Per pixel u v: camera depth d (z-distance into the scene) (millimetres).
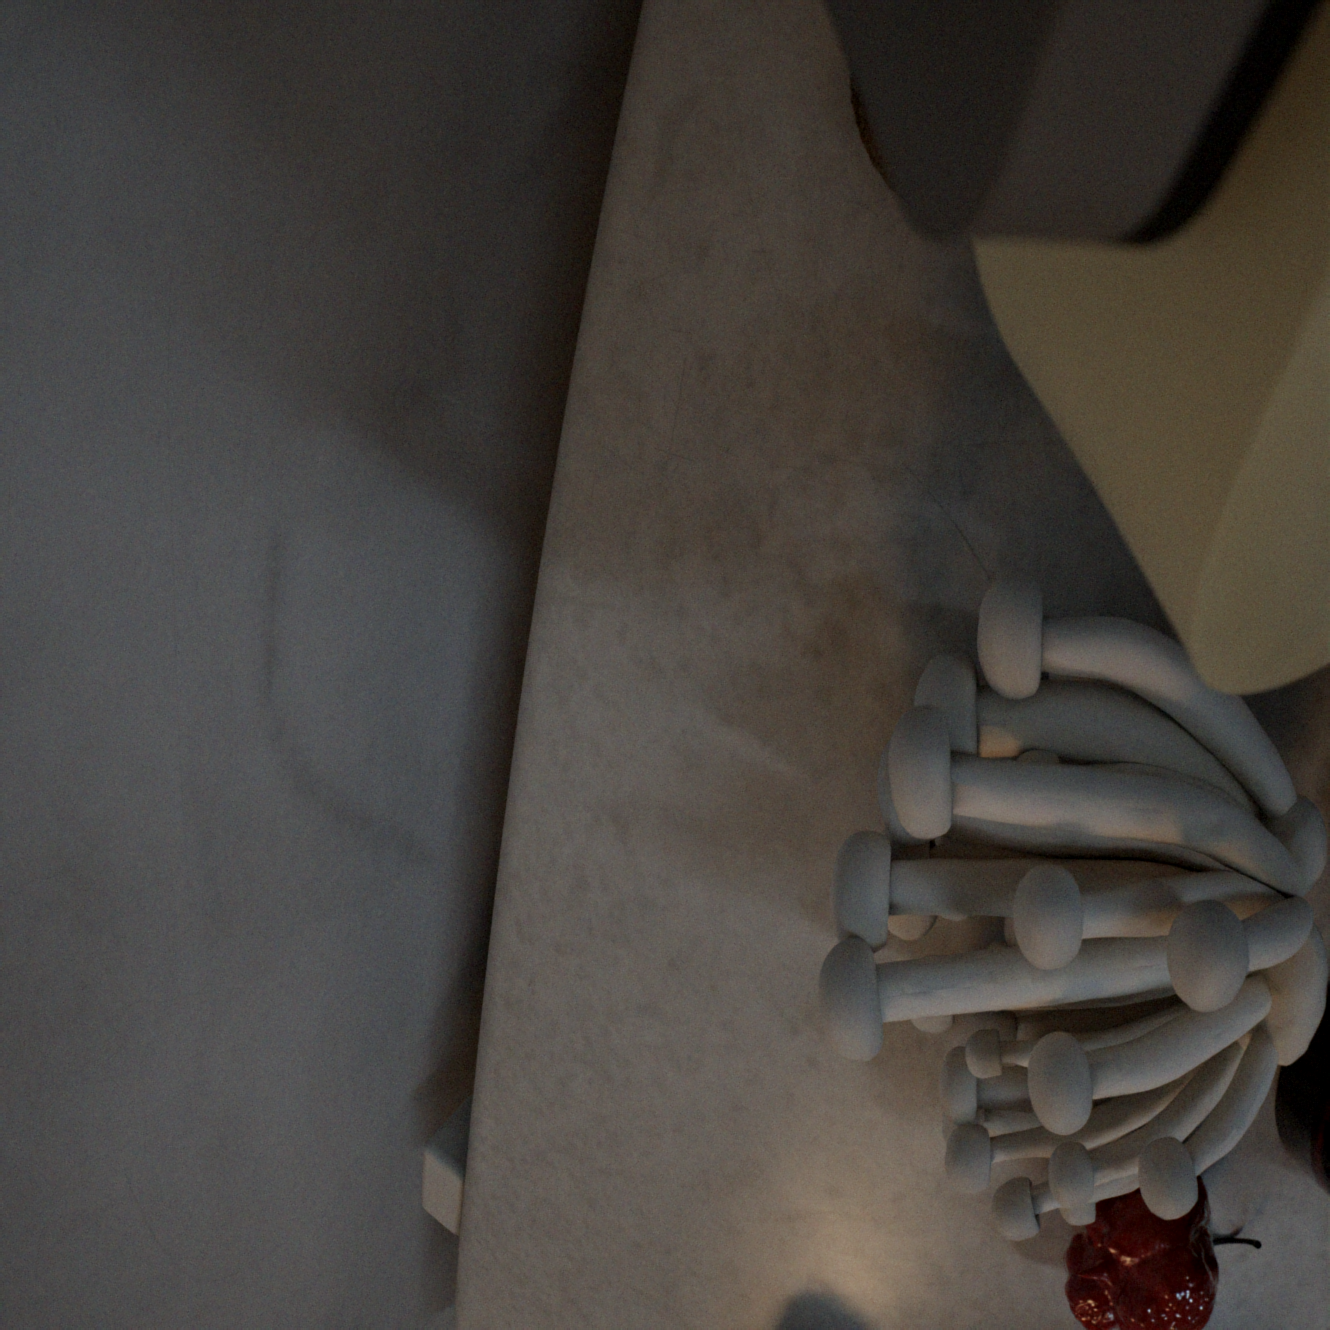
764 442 187
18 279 112
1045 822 109
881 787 141
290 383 189
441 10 192
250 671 202
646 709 212
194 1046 206
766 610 193
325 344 197
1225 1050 122
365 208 194
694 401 193
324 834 249
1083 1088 107
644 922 222
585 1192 251
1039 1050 115
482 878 367
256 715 208
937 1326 196
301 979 253
